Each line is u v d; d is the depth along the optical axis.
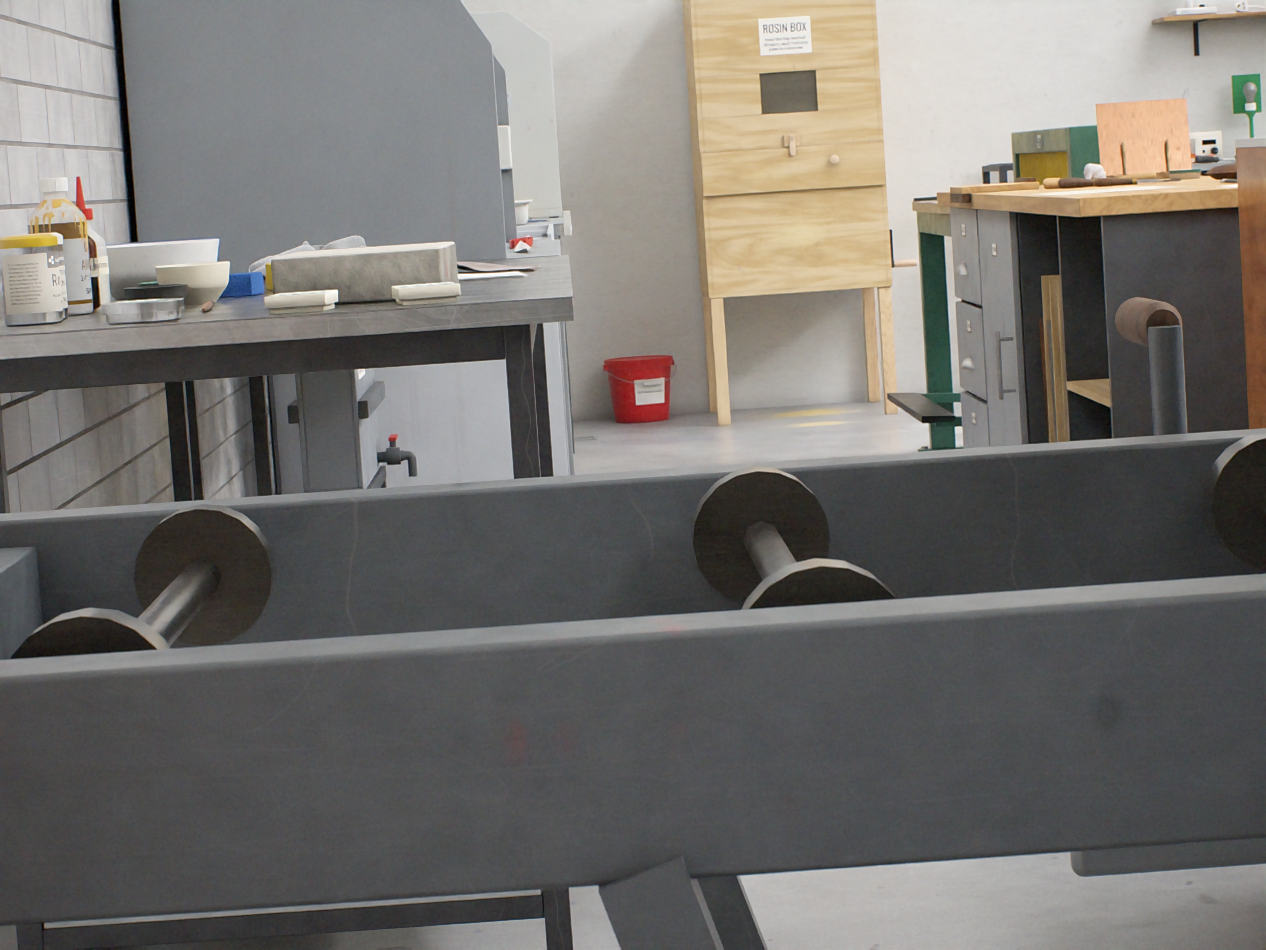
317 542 2.052
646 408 12.456
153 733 1.361
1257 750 1.374
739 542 1.963
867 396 12.829
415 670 1.361
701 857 1.372
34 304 3.581
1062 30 12.705
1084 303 6.907
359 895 1.370
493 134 5.188
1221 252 6.332
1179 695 1.370
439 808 1.367
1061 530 2.064
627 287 12.762
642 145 12.707
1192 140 12.613
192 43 5.162
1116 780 1.373
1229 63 12.734
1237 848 2.145
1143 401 6.357
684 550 2.059
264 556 1.956
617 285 12.760
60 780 1.362
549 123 11.140
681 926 1.366
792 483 1.960
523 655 1.361
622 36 12.663
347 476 6.651
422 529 2.053
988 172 12.663
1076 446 2.072
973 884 4.260
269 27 5.162
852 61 11.940
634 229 12.740
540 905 3.494
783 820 1.371
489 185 5.196
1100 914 4.046
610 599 2.061
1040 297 7.504
